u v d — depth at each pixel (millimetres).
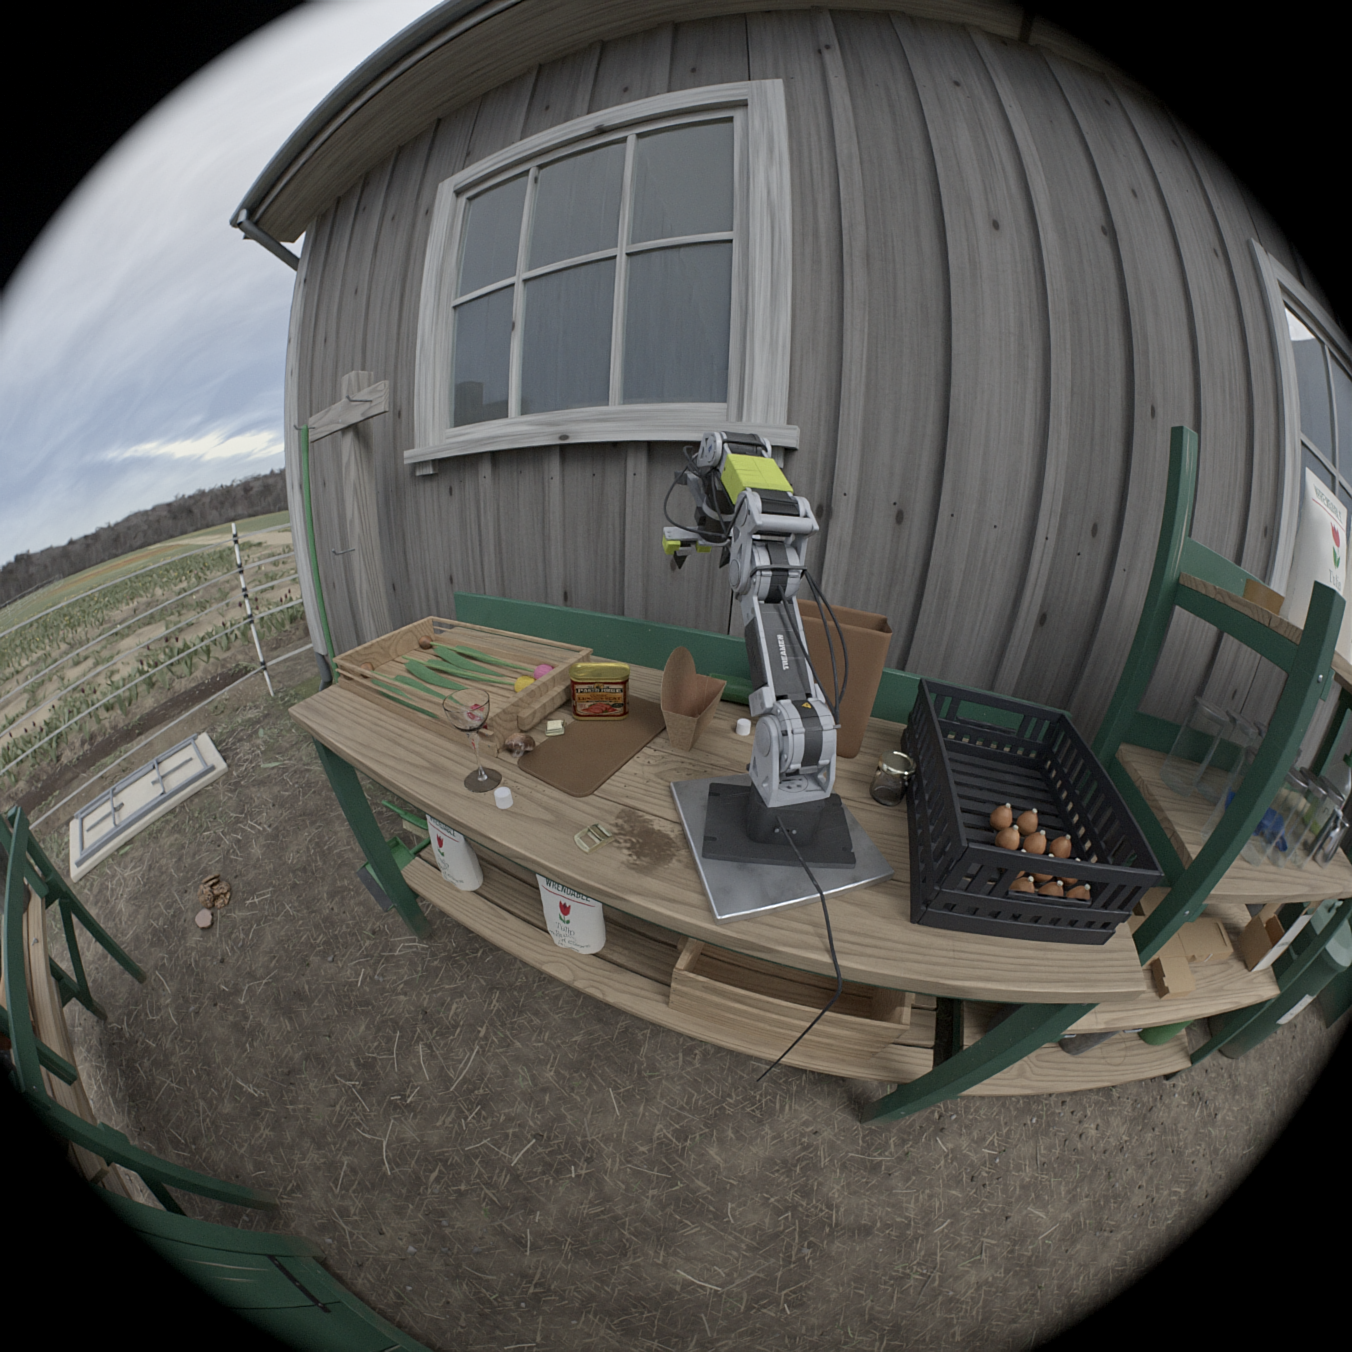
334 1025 726
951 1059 468
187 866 977
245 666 2485
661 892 439
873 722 774
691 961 782
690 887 446
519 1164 530
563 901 839
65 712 1304
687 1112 695
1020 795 548
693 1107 707
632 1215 442
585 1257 327
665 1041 876
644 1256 341
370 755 608
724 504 612
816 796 457
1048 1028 305
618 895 433
